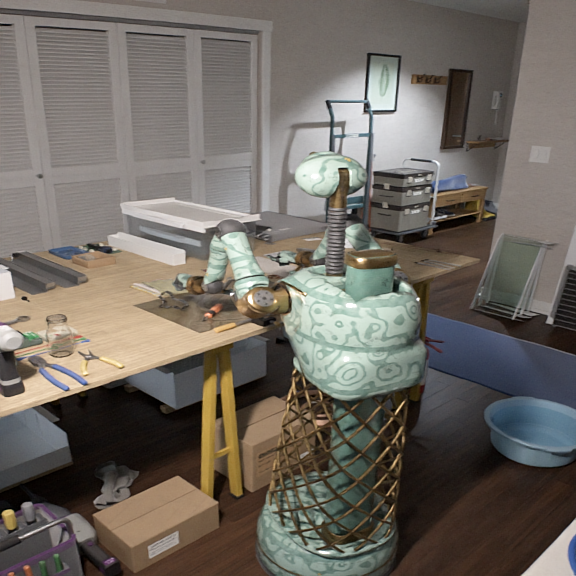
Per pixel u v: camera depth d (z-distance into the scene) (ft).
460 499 6.807
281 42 14.542
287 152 15.875
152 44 12.472
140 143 13.059
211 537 6.173
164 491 6.331
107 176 12.757
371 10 16.226
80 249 8.133
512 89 22.340
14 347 4.069
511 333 11.614
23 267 7.099
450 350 10.796
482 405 8.902
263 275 4.815
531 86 11.519
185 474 7.203
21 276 6.932
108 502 6.590
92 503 6.653
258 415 7.237
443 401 9.009
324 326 4.383
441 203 19.465
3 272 6.372
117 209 13.245
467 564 5.837
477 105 21.285
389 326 4.289
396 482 5.184
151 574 5.667
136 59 12.318
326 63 15.762
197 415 8.531
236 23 13.423
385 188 17.665
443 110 19.986
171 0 12.270
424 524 6.399
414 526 6.368
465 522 6.431
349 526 5.336
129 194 13.259
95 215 12.941
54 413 8.511
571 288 11.541
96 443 7.805
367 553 5.355
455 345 11.013
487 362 10.328
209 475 6.312
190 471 7.263
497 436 7.604
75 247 8.220
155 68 12.753
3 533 5.357
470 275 15.304
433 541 6.149
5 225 11.674
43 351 5.085
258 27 13.857
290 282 4.738
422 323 8.320
